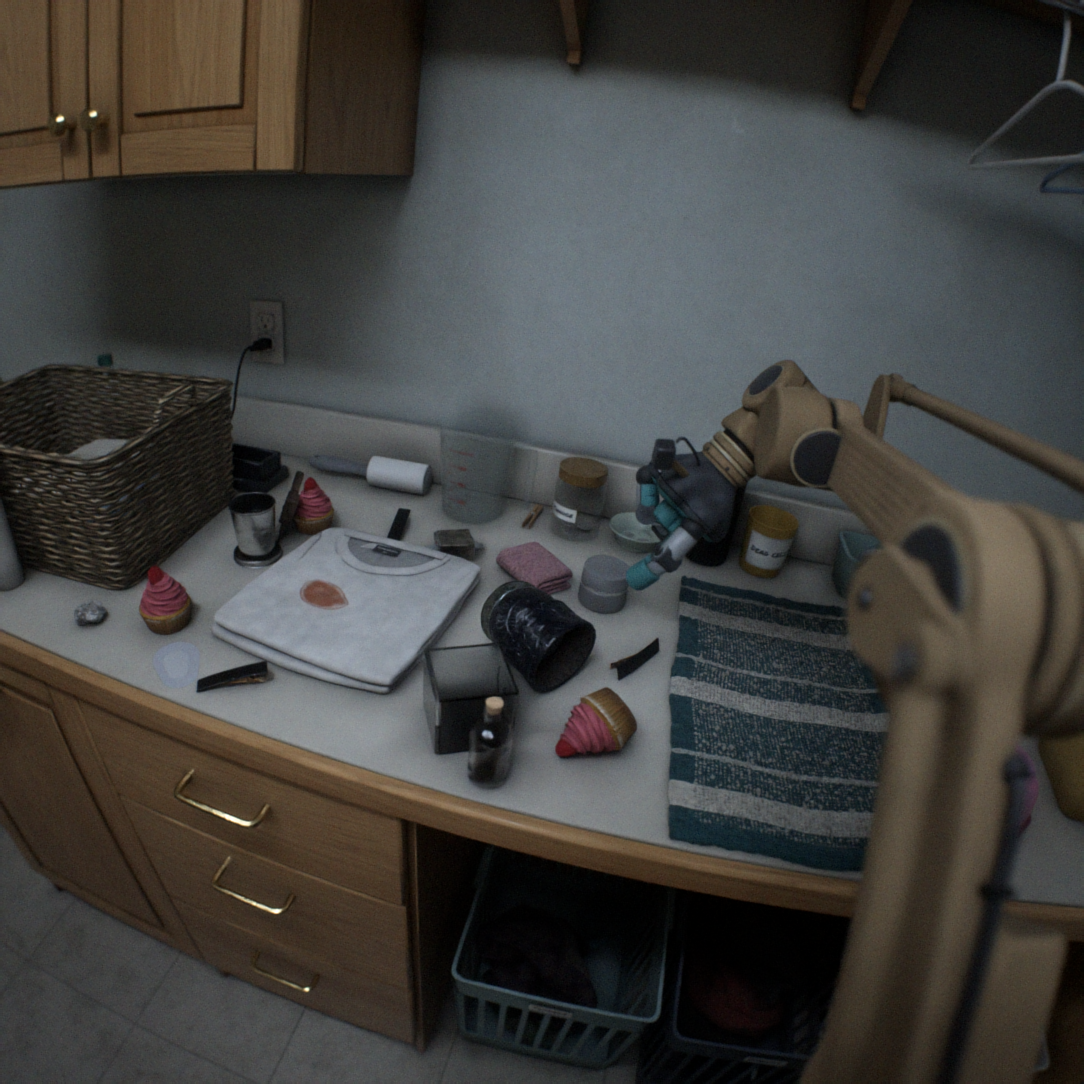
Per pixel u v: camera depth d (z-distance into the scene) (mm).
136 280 1120
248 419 1189
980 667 210
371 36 690
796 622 894
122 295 1143
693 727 702
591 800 614
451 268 987
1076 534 222
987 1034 185
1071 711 214
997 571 210
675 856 562
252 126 629
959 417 403
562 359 1019
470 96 849
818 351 914
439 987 1095
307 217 994
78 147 677
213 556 898
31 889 1217
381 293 1032
